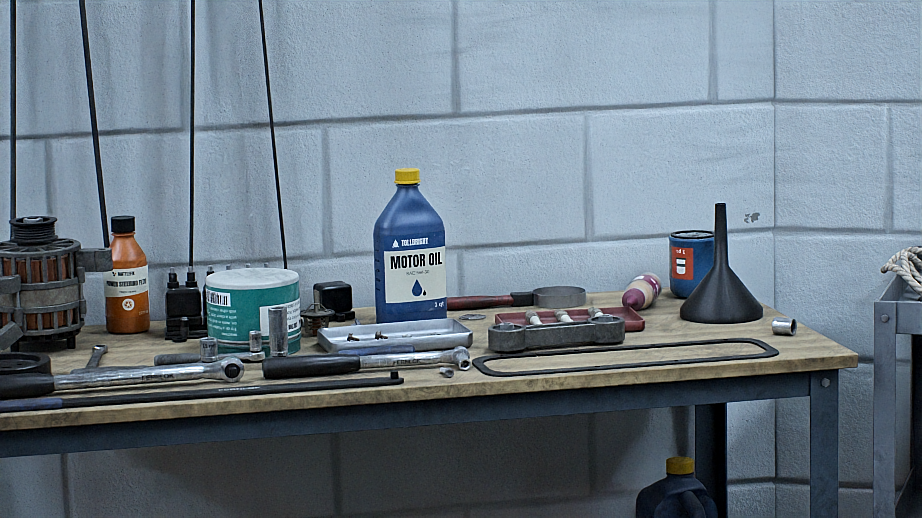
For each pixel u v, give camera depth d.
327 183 3.502
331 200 3.506
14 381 2.955
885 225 3.606
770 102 3.629
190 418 2.949
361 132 3.498
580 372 3.034
